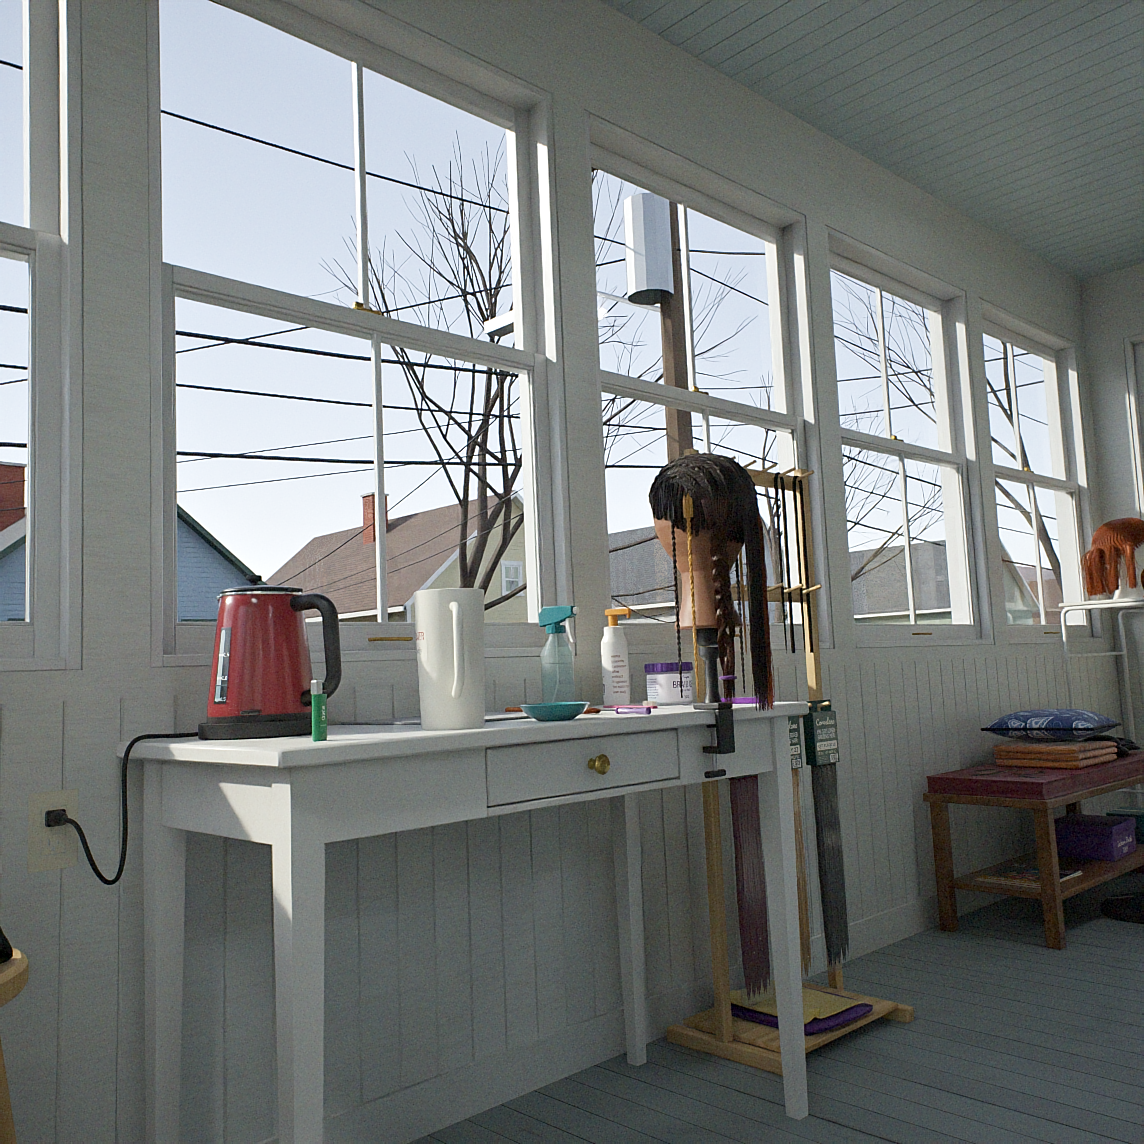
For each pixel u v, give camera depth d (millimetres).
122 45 1725
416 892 1939
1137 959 2793
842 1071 2102
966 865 3399
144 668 1641
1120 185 3736
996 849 3555
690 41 2758
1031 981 2634
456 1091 1945
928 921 3178
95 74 1689
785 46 2800
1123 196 3827
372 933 1867
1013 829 3658
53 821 1499
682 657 2539
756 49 2807
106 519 1625
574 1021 2174
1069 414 4570
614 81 2584
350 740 1327
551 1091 2060
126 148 1710
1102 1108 1899
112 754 1591
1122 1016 2366
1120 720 4453
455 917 1994
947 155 3447
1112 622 4515
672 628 2585
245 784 1359
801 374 3116
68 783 1545
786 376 3116
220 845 1692
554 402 2348
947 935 3090
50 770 1530
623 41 2624
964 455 3822
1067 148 3443
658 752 1732
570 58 2481
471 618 1503
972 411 3801
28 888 1495
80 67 1678
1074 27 2787
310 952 1258
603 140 2609
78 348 1627
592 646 2329
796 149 3140
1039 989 2570
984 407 3865
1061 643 4125
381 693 1931
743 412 2886
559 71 2449
